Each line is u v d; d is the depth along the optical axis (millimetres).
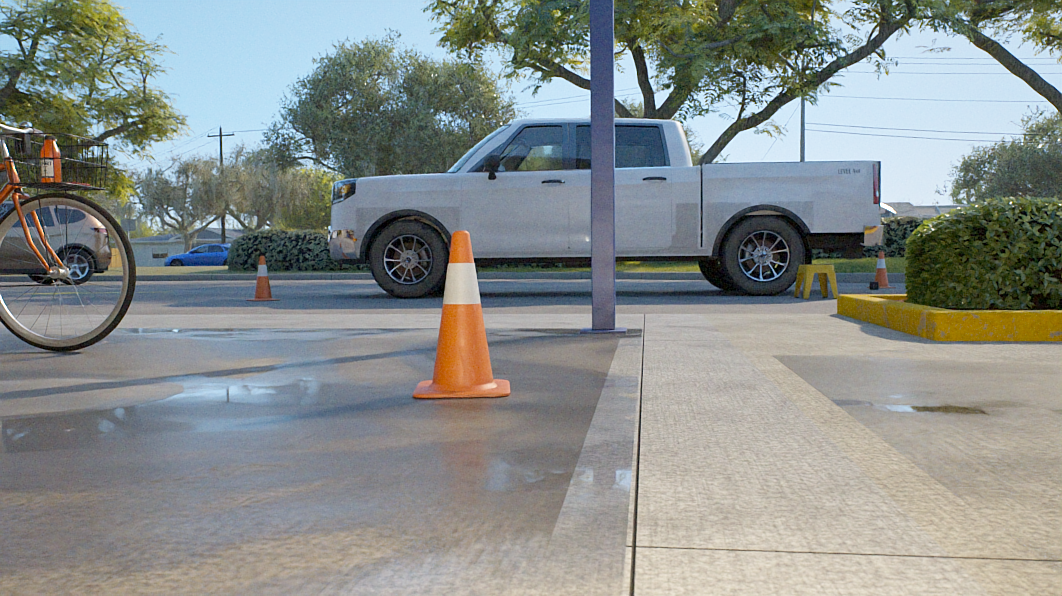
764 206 8591
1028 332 3746
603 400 2259
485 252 8859
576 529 1172
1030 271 4275
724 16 18131
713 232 8657
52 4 22783
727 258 8658
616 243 8757
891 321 4466
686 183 8660
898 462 1539
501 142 8883
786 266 8636
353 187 8960
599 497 1330
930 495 1323
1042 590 941
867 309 4953
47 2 22850
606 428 1880
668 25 17683
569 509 1268
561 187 8737
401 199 8839
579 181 8736
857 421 1932
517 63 19077
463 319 2385
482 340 2413
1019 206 4386
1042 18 24021
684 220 8680
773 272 8665
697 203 8661
